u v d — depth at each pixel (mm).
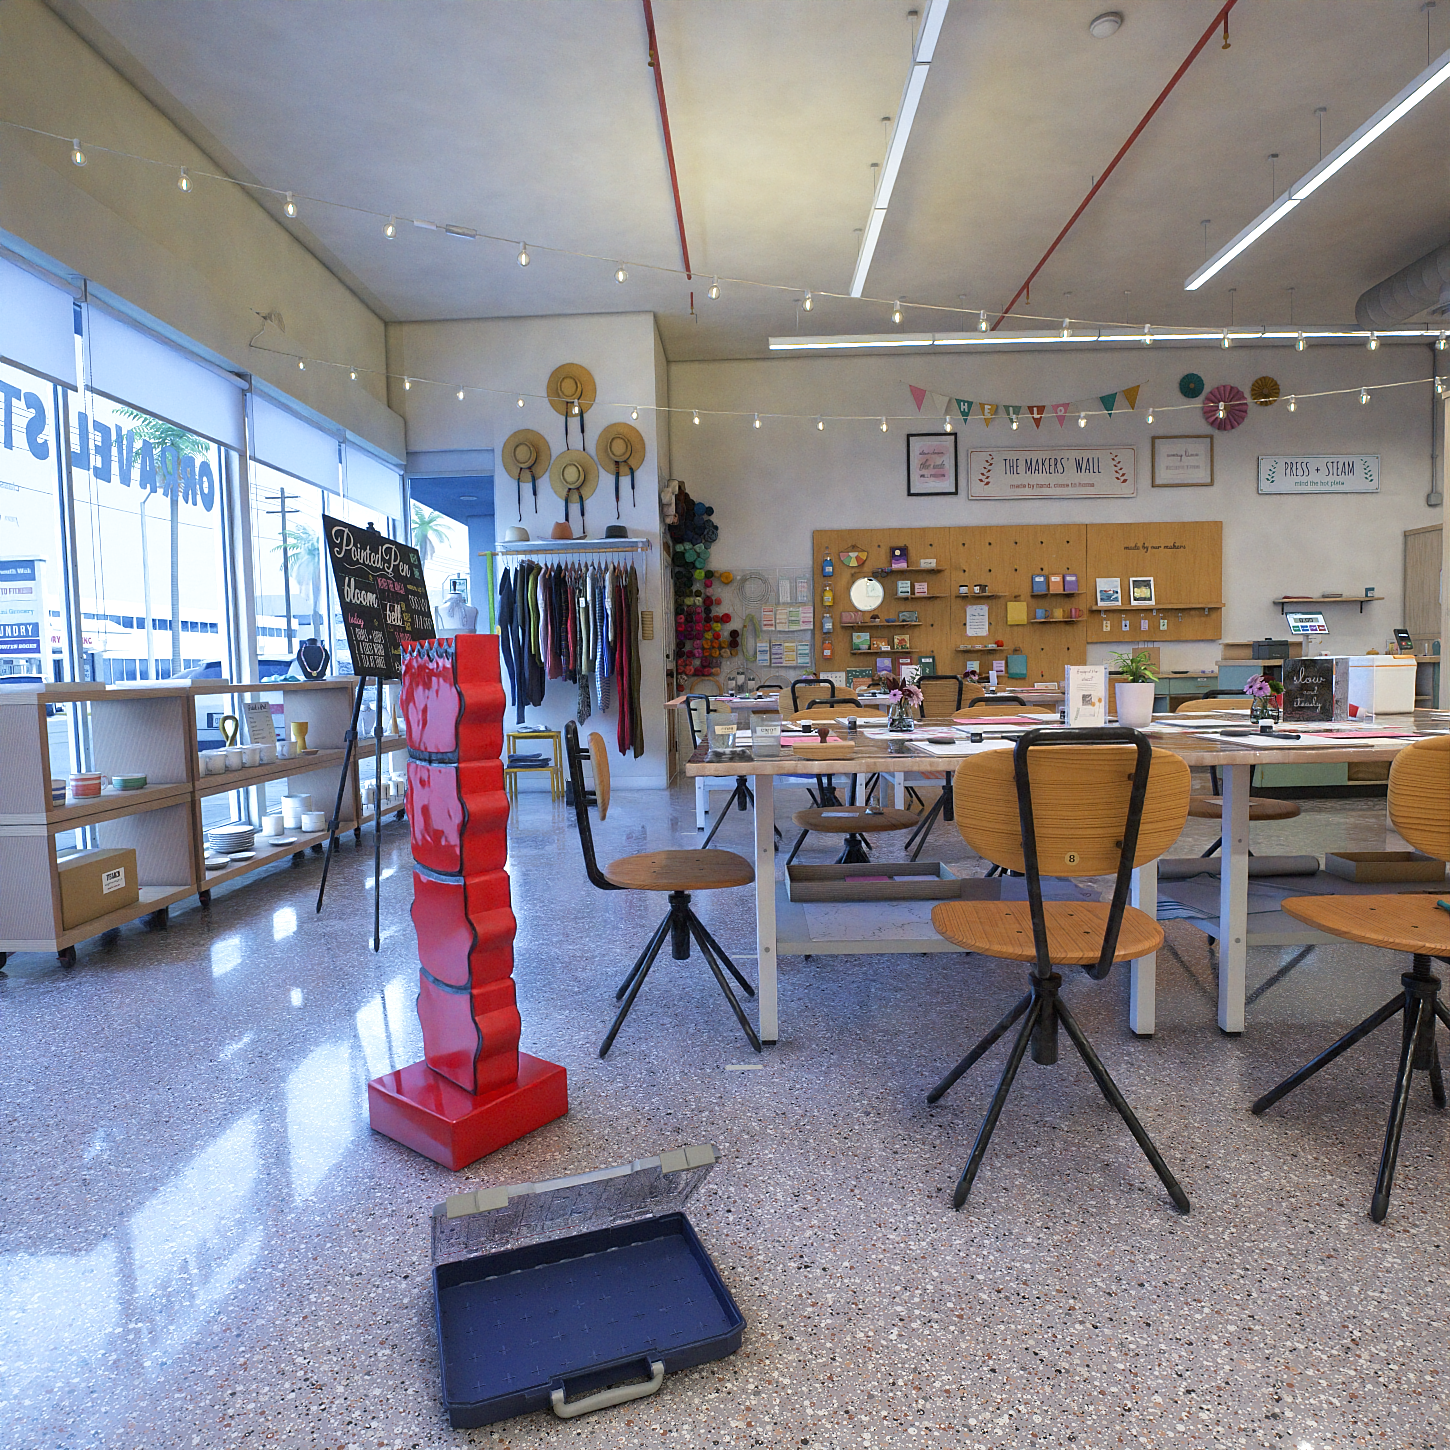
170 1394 1203
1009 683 8293
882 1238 1521
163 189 4349
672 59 4084
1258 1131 1822
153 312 4074
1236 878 2252
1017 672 8250
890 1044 2305
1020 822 1485
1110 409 8098
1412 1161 1688
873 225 5010
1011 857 1547
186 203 4535
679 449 8285
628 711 6827
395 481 7097
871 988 2709
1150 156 4954
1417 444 8094
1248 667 6045
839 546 8251
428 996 1953
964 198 5399
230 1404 1186
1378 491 8114
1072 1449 1091
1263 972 2742
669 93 4334
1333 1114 1877
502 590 6845
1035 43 4013
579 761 2470
